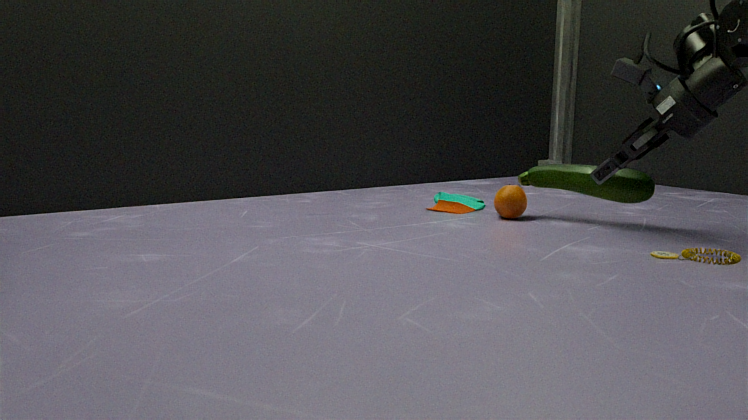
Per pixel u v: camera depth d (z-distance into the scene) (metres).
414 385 0.424
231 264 0.722
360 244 0.832
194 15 1.098
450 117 1.463
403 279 0.674
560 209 1.130
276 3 1.182
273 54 1.192
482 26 1.483
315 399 0.402
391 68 1.351
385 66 1.341
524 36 1.566
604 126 1.588
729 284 0.676
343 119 1.299
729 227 0.991
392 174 1.390
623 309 0.588
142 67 1.061
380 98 1.345
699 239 0.899
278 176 1.232
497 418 0.382
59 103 0.996
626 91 1.535
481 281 0.671
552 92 1.649
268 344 0.490
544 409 0.394
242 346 0.485
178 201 1.126
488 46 1.502
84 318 0.540
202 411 0.384
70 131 1.011
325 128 1.278
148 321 0.535
